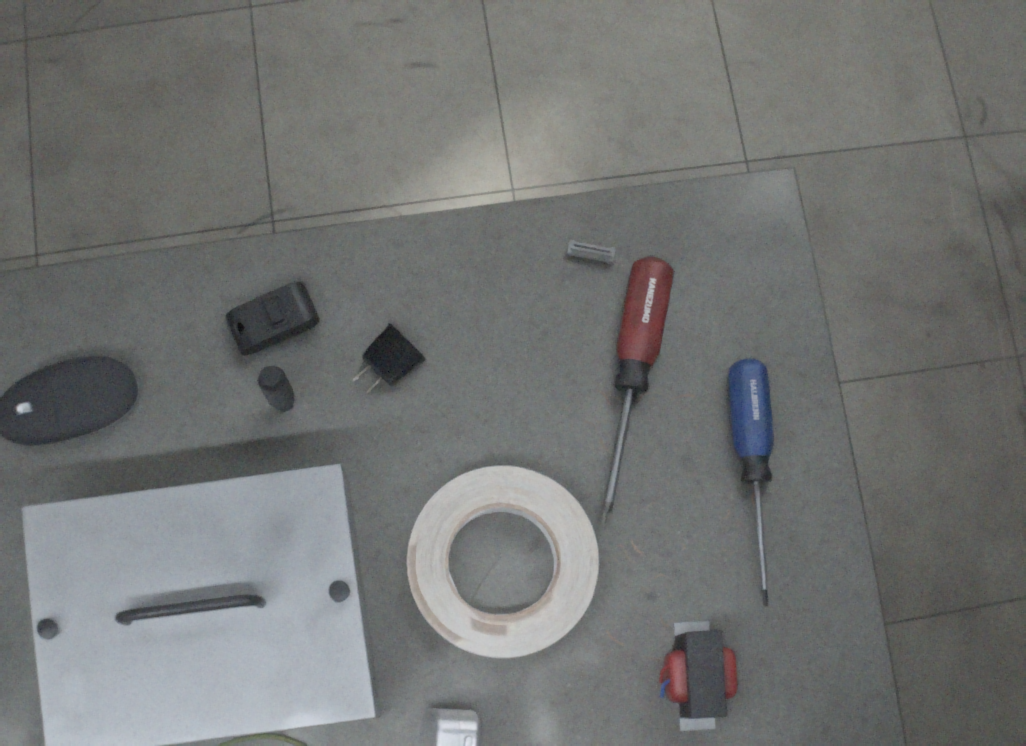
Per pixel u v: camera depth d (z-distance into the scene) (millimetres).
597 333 1090
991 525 1935
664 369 1086
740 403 1058
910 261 2017
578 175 2022
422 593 1014
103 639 944
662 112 2050
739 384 1061
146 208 1981
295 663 948
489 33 2066
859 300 2000
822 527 1064
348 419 1065
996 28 2111
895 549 1921
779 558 1057
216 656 946
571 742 1019
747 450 1051
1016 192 2050
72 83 2019
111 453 1051
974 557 1924
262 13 2057
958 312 2003
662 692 992
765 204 1120
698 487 1066
